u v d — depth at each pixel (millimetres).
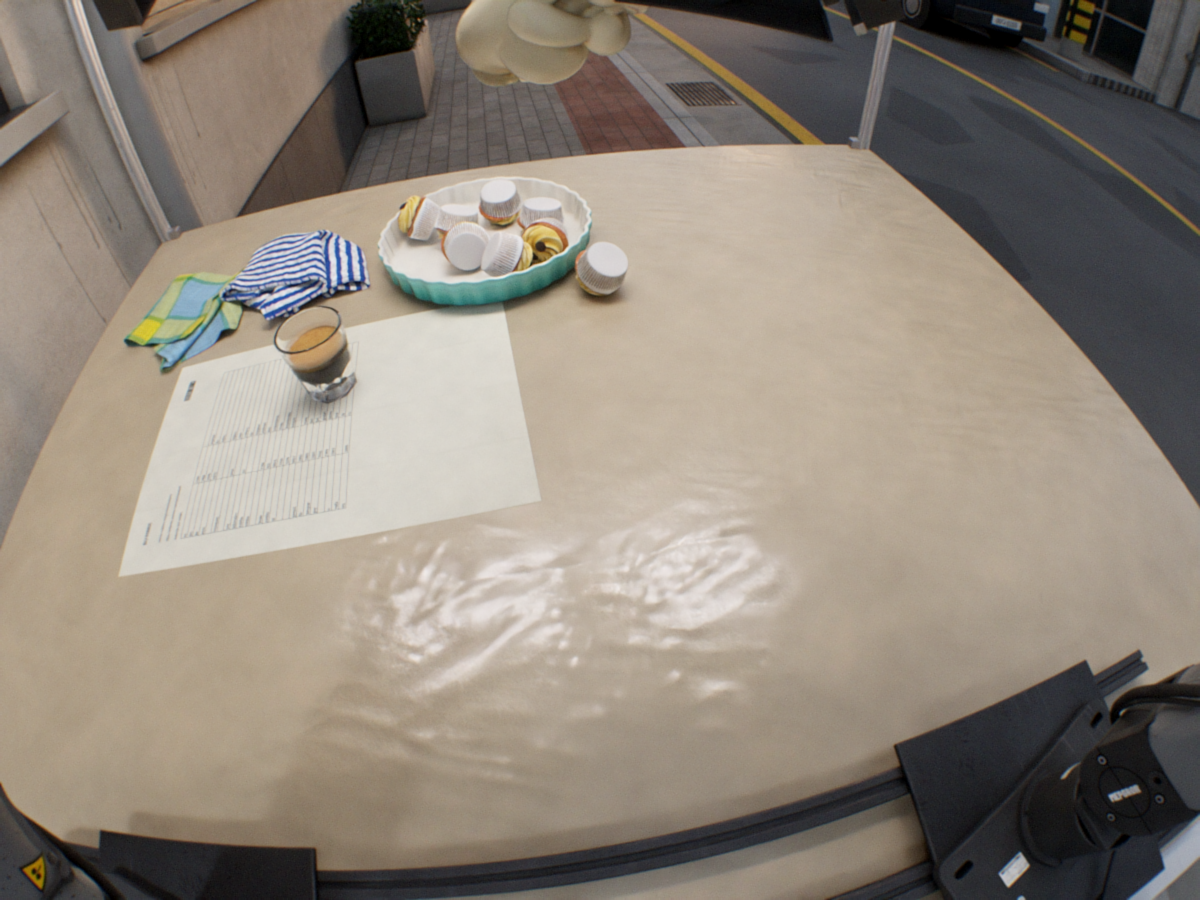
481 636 410
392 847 311
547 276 656
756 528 462
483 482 501
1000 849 256
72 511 485
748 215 792
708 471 502
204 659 391
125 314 719
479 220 785
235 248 811
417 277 633
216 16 1182
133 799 310
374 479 506
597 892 295
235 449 534
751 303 654
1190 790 145
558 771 346
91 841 281
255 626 412
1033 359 589
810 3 204
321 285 678
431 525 474
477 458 518
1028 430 518
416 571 446
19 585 423
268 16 1649
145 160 921
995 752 306
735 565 442
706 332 622
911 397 552
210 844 279
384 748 355
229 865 272
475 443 530
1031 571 417
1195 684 154
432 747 356
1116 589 395
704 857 291
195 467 520
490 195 733
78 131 752
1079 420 525
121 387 609
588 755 353
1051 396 549
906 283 683
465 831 320
